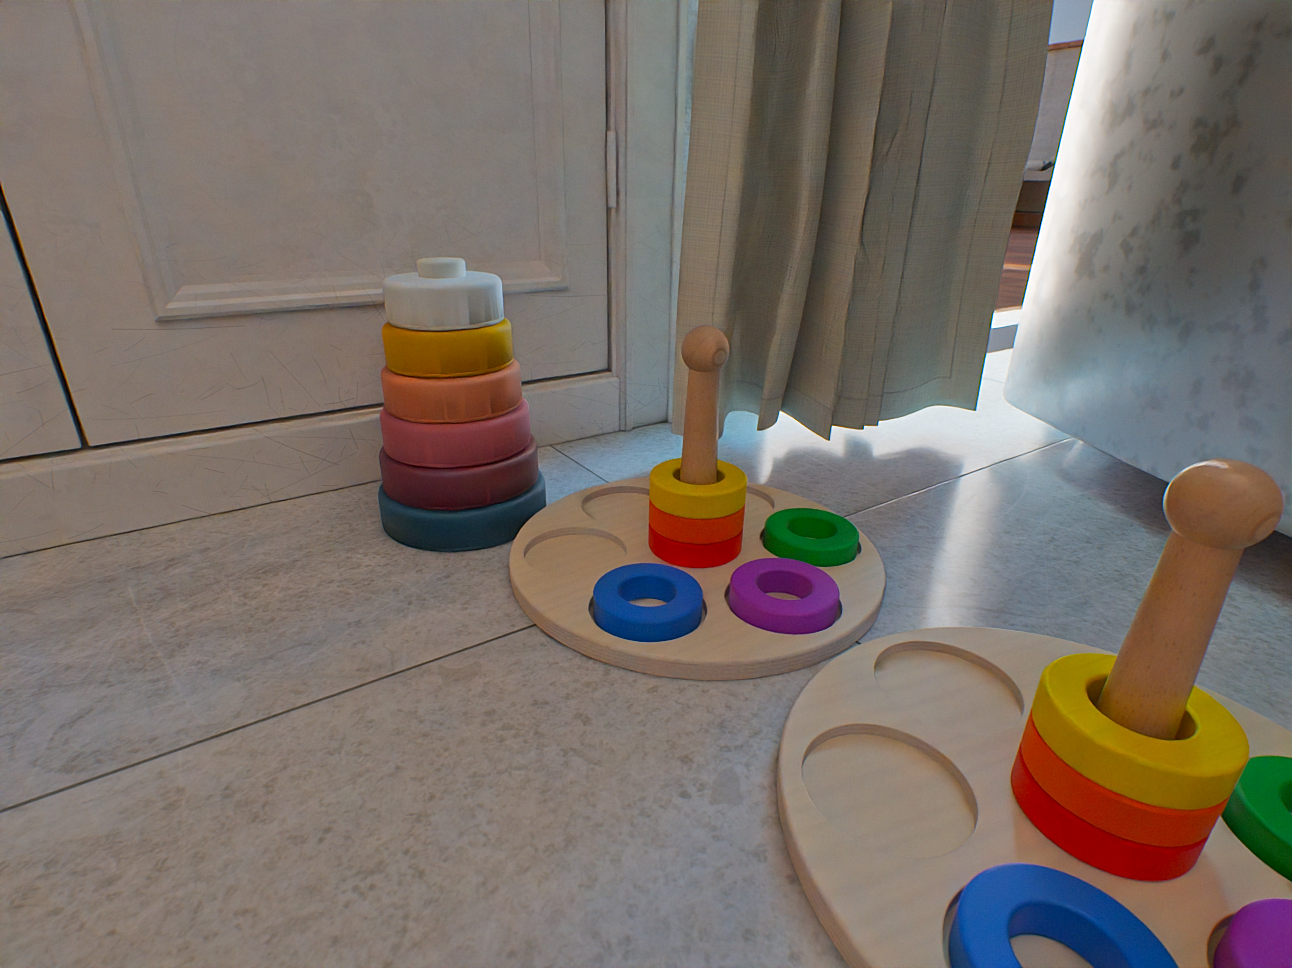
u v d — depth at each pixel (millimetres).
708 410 405
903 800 273
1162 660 224
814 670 357
